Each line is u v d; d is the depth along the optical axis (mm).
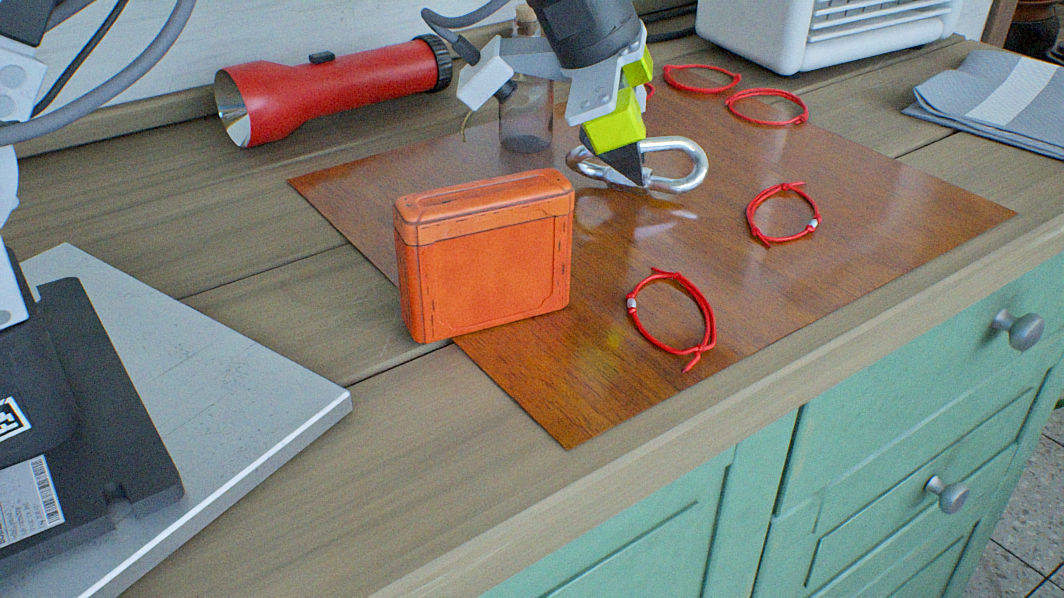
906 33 785
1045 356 796
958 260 524
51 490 338
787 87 746
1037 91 732
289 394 399
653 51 815
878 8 825
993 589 1302
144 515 339
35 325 335
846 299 487
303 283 496
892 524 776
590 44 496
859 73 780
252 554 343
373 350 448
